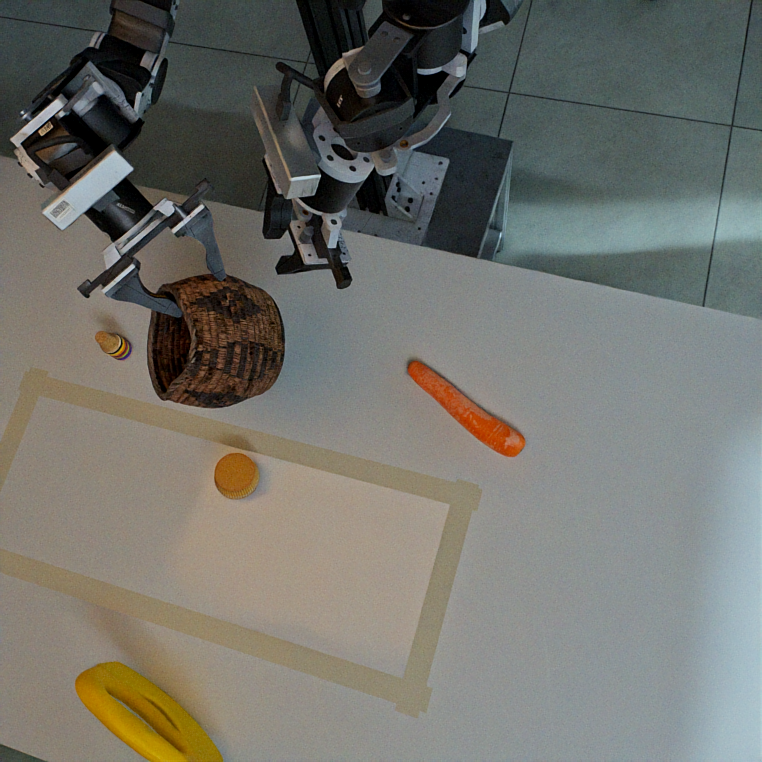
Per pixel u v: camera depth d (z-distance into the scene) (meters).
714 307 1.840
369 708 0.944
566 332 1.052
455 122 2.063
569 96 2.047
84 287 0.764
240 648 0.981
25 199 1.212
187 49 2.232
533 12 2.135
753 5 2.063
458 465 1.017
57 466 1.079
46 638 1.013
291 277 1.122
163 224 0.768
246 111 2.148
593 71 2.061
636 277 1.883
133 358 1.113
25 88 2.258
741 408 0.997
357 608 0.979
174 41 2.246
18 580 1.039
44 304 1.155
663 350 1.030
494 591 0.967
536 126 2.033
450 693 0.939
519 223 1.959
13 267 1.180
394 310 1.089
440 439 1.029
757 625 0.922
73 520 1.054
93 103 0.767
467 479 1.010
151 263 1.155
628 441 1.001
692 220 1.909
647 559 0.957
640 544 0.963
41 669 1.002
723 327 1.030
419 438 1.033
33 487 1.074
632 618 0.940
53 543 1.048
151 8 0.856
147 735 0.818
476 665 0.944
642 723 0.906
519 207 1.971
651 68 2.043
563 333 1.052
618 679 0.922
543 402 1.028
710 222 1.902
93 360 1.120
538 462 1.006
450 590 0.973
